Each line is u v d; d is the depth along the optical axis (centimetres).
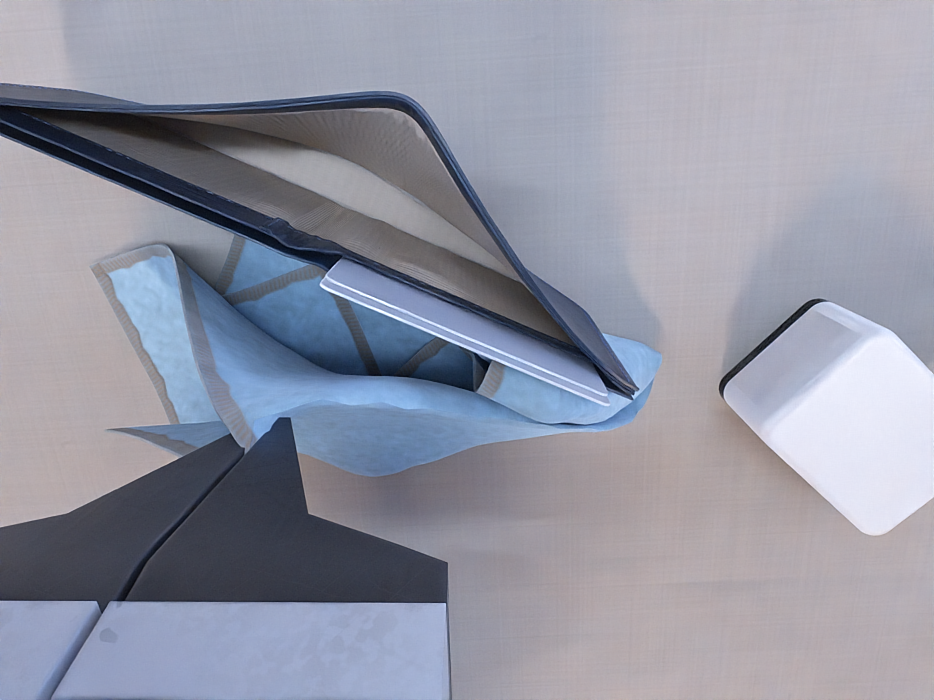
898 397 20.2
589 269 23.0
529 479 25.8
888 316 23.5
